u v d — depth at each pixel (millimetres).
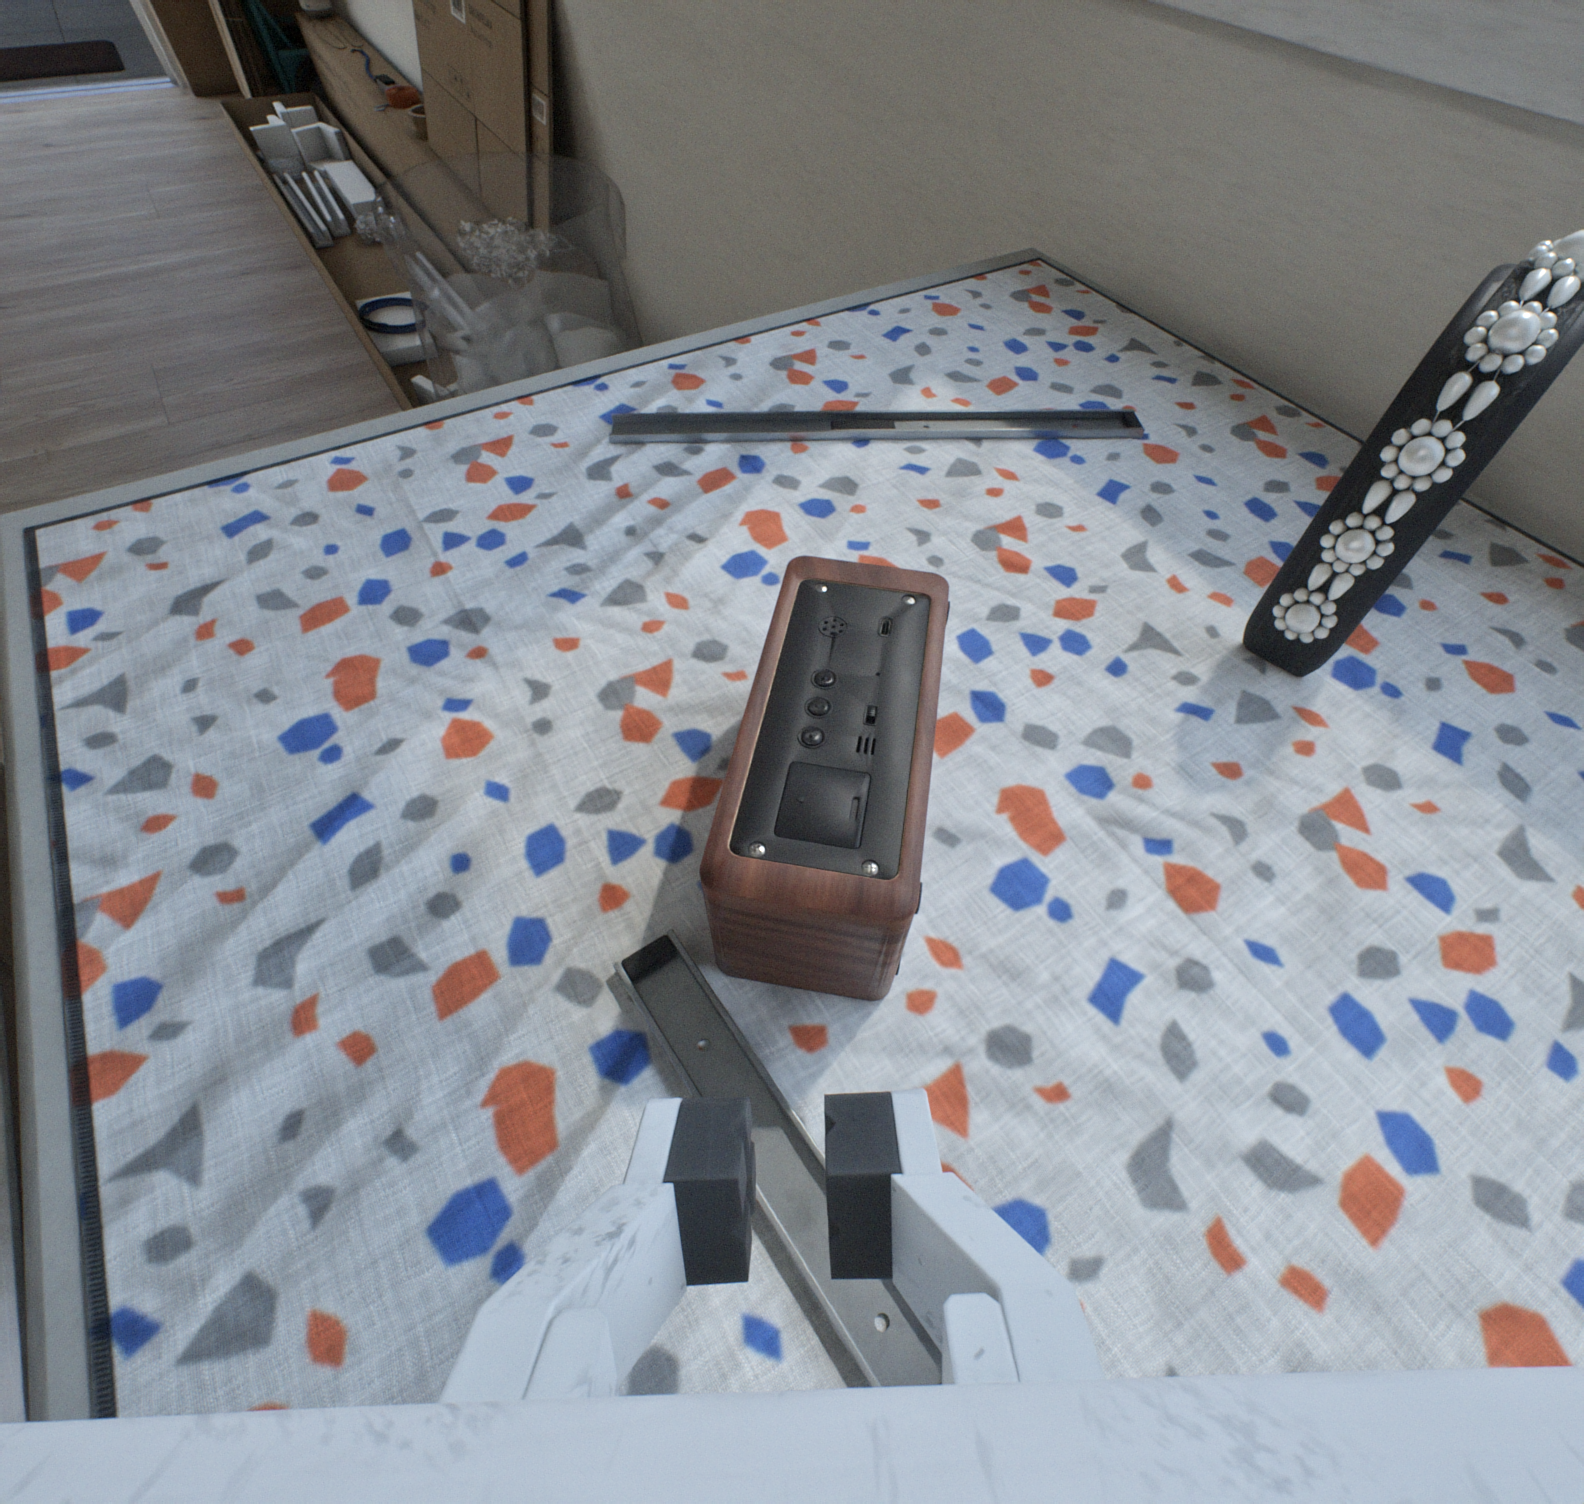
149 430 1731
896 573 306
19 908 291
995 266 635
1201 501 453
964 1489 56
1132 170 602
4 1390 232
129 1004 266
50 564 393
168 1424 64
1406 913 300
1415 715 360
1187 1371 215
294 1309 217
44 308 2030
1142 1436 59
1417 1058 267
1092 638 384
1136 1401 62
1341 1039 271
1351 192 491
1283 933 294
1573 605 409
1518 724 359
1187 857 312
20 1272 250
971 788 329
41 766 323
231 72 3028
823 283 1001
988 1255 83
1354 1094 260
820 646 283
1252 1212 238
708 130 1075
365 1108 249
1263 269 552
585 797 321
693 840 311
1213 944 290
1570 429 450
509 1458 60
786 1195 236
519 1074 256
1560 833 324
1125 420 494
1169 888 304
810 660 278
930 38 708
